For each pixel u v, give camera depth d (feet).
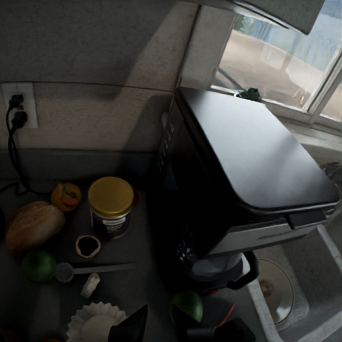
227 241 0.700
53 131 1.447
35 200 1.531
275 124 1.120
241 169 0.713
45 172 1.628
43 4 0.811
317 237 2.131
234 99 1.211
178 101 1.070
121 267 1.352
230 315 1.292
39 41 0.959
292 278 2.301
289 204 0.650
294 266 2.380
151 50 1.189
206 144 0.783
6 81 1.059
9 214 1.369
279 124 1.142
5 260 1.130
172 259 1.379
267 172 0.746
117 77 1.274
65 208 1.493
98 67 1.191
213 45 1.183
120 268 1.344
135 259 1.446
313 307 1.950
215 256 0.813
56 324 0.980
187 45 1.208
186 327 0.496
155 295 1.293
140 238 1.577
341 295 1.672
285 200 0.659
